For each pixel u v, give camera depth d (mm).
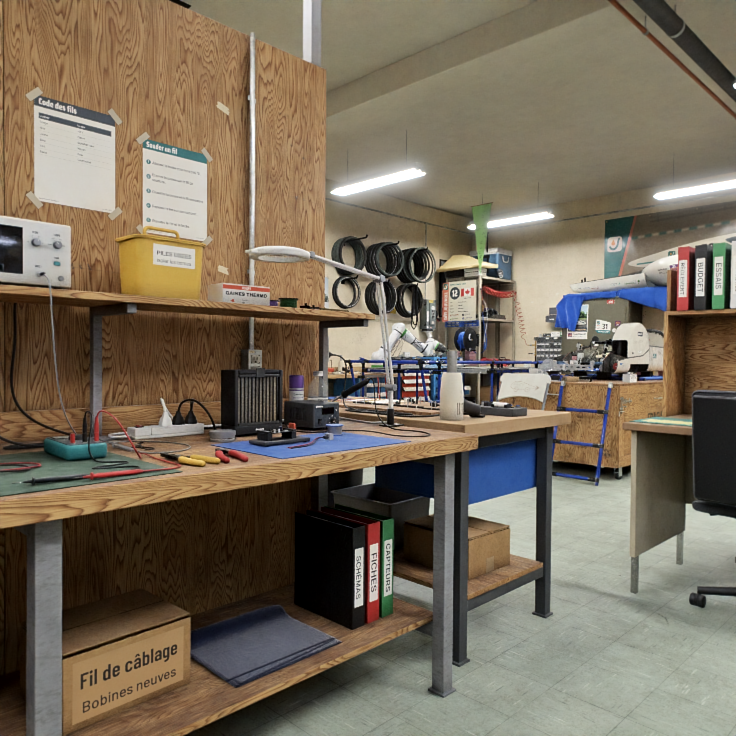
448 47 4565
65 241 1499
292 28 4439
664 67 4986
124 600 1606
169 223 1968
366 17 4287
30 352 1694
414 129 6374
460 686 1954
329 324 2311
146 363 1925
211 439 1693
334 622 1888
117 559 1874
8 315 1655
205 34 2045
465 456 2086
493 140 6676
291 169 2303
